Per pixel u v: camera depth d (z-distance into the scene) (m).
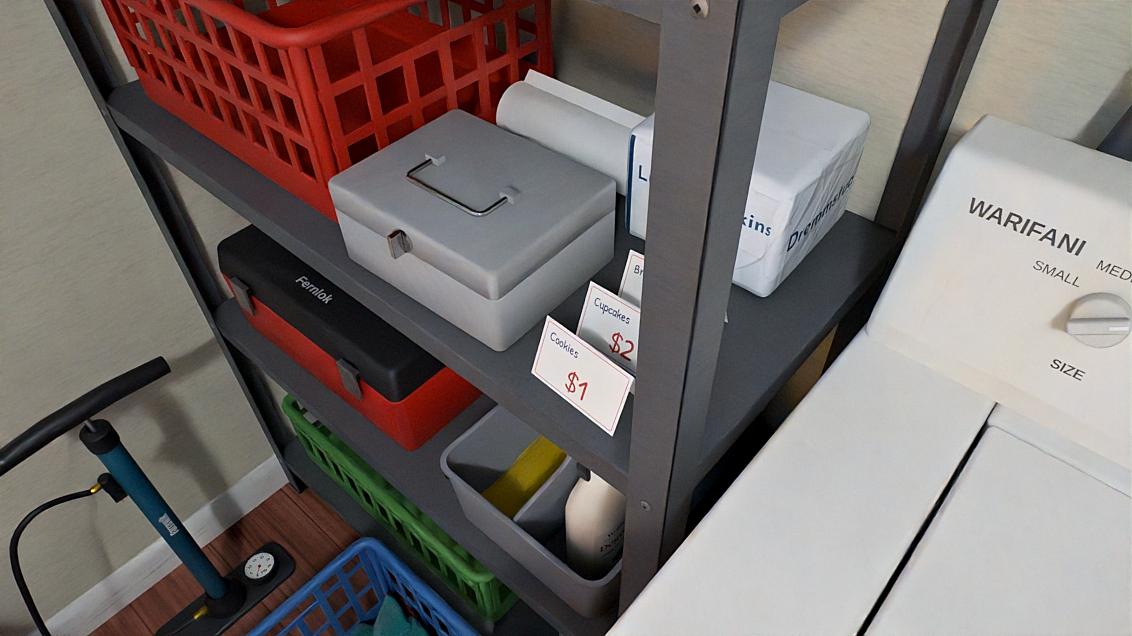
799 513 0.474
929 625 0.420
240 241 1.067
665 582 0.443
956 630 0.418
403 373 0.908
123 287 1.100
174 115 0.896
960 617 0.423
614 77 0.882
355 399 1.022
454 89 0.761
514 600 1.240
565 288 0.657
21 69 0.879
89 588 1.311
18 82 0.883
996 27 0.586
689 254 0.367
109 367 1.143
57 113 0.929
